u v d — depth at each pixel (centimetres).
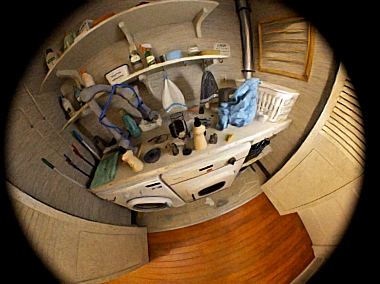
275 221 58.2
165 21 26.8
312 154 26.3
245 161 76.7
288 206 49.4
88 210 45.9
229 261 47.5
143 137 71.2
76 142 54.4
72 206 33.2
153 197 62.6
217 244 65.0
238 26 31.3
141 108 50.2
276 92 33.1
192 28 35.9
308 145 28.4
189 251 65.3
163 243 75.3
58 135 34.7
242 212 81.8
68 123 38.0
